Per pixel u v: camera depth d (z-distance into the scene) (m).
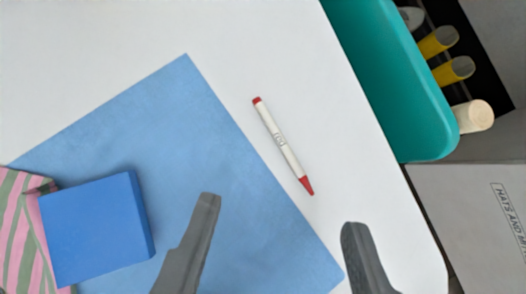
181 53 0.196
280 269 0.180
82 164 0.178
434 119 0.186
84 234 0.144
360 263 0.106
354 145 0.198
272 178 0.188
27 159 0.175
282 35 0.206
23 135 0.178
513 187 0.385
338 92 0.203
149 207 0.178
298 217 0.186
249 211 0.184
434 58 0.796
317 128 0.198
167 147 0.185
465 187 0.476
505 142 0.471
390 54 0.199
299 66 0.203
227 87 0.196
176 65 0.194
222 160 0.187
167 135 0.186
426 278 0.189
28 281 0.159
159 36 0.197
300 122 0.197
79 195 0.147
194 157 0.186
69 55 0.189
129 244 0.146
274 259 0.181
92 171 0.178
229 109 0.194
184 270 0.085
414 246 0.191
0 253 0.161
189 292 0.080
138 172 0.181
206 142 0.188
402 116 0.214
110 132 0.183
